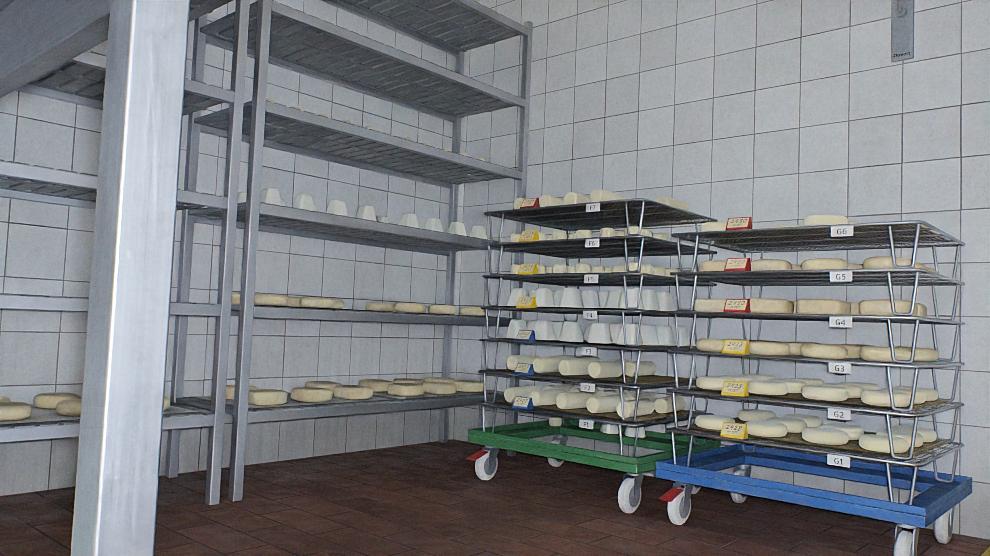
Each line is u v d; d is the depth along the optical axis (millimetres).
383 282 3073
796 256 2413
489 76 3378
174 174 513
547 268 2559
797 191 2425
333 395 2620
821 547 1885
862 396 1805
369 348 3015
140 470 494
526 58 3093
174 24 514
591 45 3013
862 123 2308
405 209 3165
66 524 1816
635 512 2165
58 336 2167
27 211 2110
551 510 2148
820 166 2383
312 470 2567
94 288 501
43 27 634
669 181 2736
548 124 3132
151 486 499
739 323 2523
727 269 1981
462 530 1905
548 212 2515
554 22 3149
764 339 2463
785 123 2467
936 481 2030
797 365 2386
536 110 3180
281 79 2724
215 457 2059
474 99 3070
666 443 2516
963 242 2021
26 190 2049
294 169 2762
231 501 2101
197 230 2482
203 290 2496
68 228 2189
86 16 569
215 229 2529
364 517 1991
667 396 2681
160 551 1643
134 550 491
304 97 2797
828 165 2366
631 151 2853
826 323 2337
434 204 3292
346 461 2751
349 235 2847
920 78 2209
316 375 2826
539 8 3209
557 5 3145
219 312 2072
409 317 2594
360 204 2988
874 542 1951
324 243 2858
